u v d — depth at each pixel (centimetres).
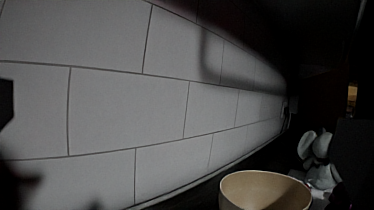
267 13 55.7
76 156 19.6
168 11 27.4
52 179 17.0
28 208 13.9
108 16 20.4
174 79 30.6
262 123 68.9
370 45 218.6
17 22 12.0
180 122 33.1
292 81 112.4
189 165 36.9
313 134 55.8
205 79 36.9
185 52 31.6
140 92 25.9
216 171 42.7
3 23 10.6
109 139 23.0
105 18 20.1
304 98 135.3
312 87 130.7
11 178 12.6
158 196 31.2
